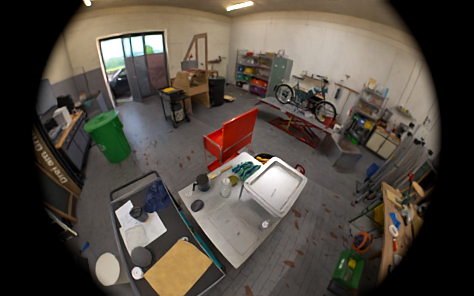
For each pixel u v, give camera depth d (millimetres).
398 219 554
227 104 4256
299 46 3564
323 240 1121
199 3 3081
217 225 594
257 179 763
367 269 645
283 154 2440
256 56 4749
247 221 678
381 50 1746
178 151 2260
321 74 3472
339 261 841
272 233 1258
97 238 768
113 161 1721
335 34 2525
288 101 3024
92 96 2673
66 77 1543
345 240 1057
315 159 2373
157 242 516
